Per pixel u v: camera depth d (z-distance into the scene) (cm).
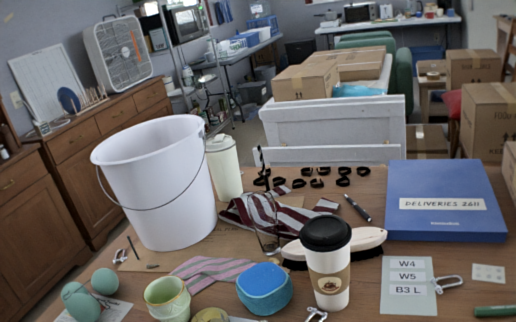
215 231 91.3
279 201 97.3
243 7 522.7
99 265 89.3
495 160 146.6
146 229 84.5
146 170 74.7
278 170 114.0
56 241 207.8
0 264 173.7
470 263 63.4
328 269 56.0
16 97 218.0
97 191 237.6
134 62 273.5
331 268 55.9
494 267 60.8
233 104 463.1
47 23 234.2
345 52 242.8
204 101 435.5
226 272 76.5
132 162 73.4
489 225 66.3
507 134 138.7
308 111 140.5
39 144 193.3
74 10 254.7
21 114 223.3
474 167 85.6
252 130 378.8
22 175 185.6
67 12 248.9
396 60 282.3
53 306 78.3
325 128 143.4
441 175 85.9
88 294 76.1
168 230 83.9
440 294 59.3
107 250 94.6
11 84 214.3
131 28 267.6
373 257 71.5
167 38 283.3
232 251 82.8
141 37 279.9
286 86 170.7
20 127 223.4
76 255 221.8
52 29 238.8
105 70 247.4
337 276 56.9
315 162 132.5
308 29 525.1
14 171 181.0
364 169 102.6
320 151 128.8
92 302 70.0
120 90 261.6
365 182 97.0
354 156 124.8
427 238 71.4
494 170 88.0
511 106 132.2
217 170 97.8
